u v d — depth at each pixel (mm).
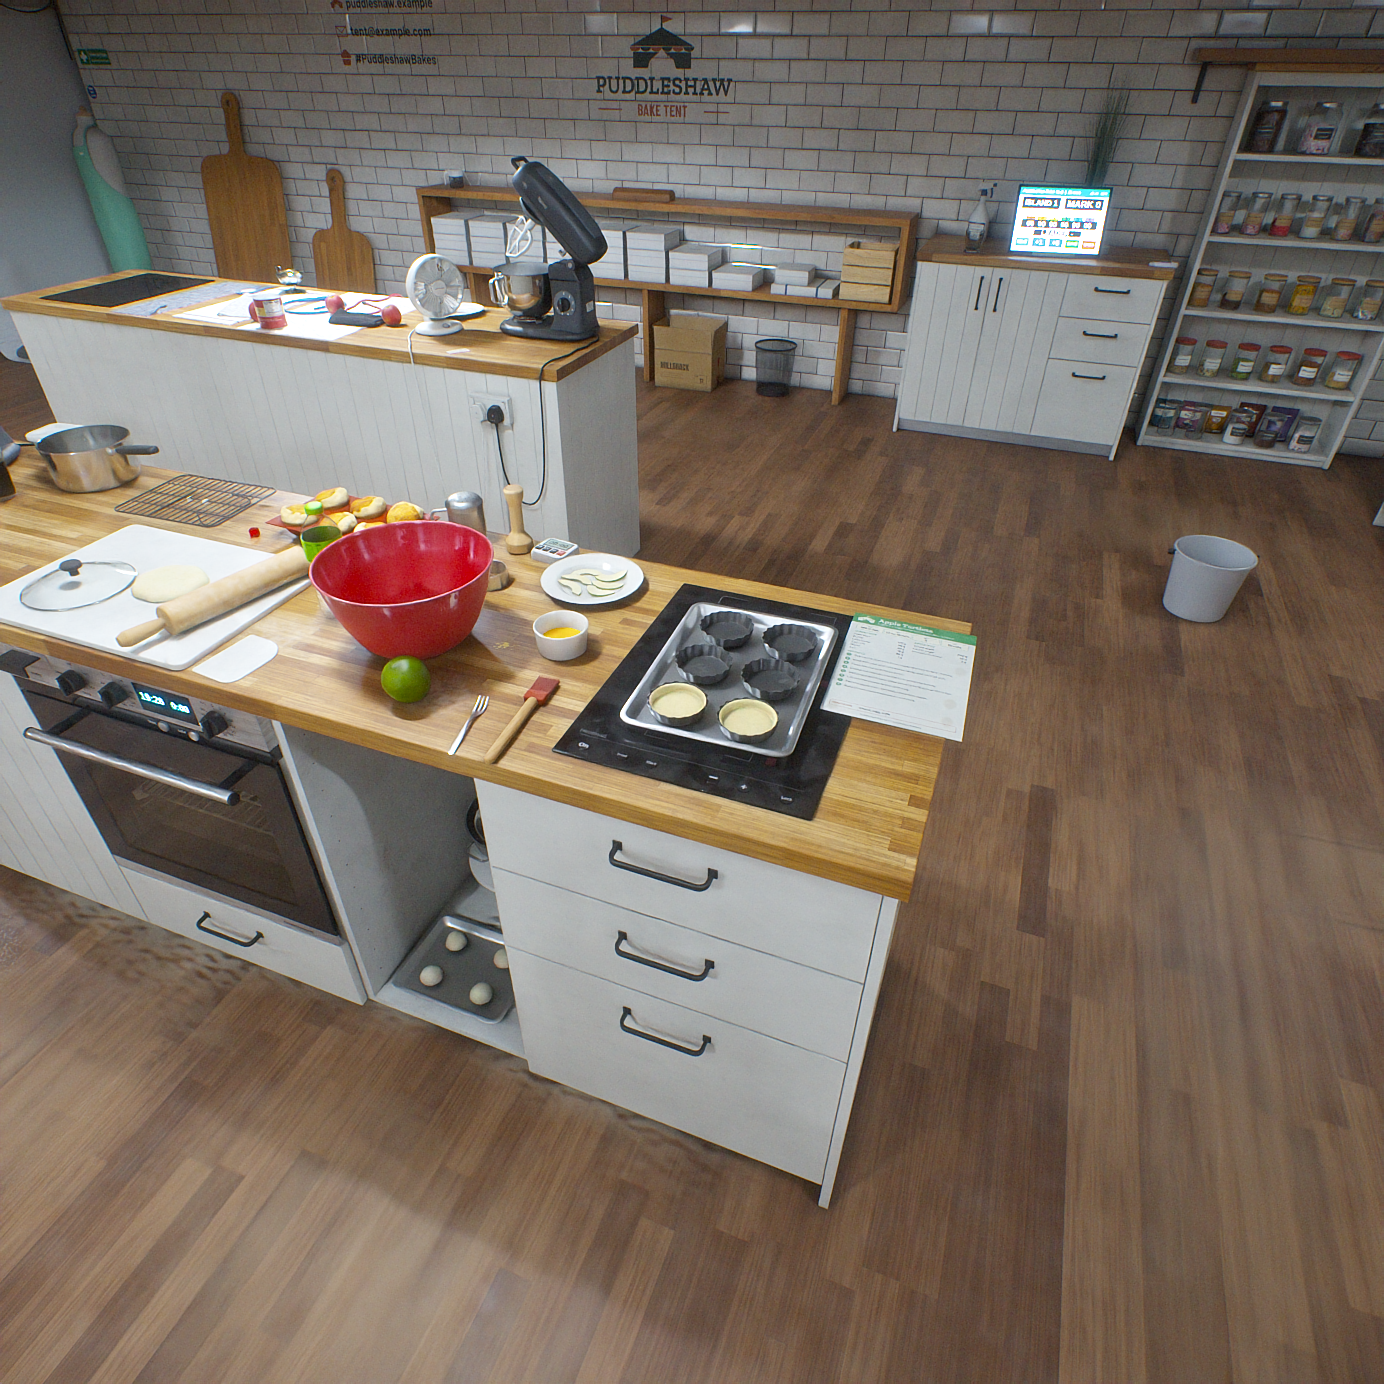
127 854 1856
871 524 3941
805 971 1239
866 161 4731
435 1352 1427
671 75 4840
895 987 1990
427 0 5080
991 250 4404
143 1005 1939
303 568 1590
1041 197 4216
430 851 1933
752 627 1454
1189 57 4037
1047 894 2214
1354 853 2335
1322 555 3728
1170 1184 1648
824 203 4918
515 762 1217
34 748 1736
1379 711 2843
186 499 1852
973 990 1985
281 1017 1918
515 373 2767
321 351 3007
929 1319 1469
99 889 2020
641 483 4295
